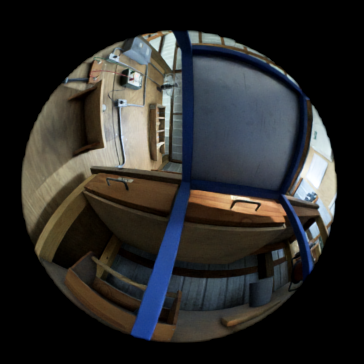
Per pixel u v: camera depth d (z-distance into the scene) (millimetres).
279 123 125
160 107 1236
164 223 282
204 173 285
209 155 249
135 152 1058
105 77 222
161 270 105
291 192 1425
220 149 231
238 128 185
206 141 228
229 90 128
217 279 603
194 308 354
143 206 284
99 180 378
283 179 214
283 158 177
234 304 301
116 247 629
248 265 657
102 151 580
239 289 444
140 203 290
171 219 184
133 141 959
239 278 558
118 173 420
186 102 157
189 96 147
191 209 283
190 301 427
